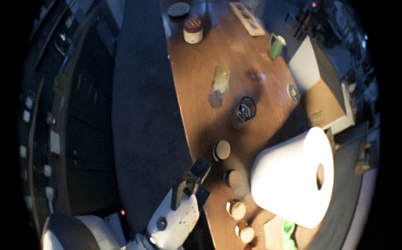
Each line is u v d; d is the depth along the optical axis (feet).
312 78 2.378
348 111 2.028
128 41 5.988
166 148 4.526
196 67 1.649
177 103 4.925
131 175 4.276
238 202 1.059
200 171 0.703
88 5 3.455
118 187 4.139
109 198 3.240
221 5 2.072
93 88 3.403
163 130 4.681
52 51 1.392
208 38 1.790
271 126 1.453
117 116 4.845
